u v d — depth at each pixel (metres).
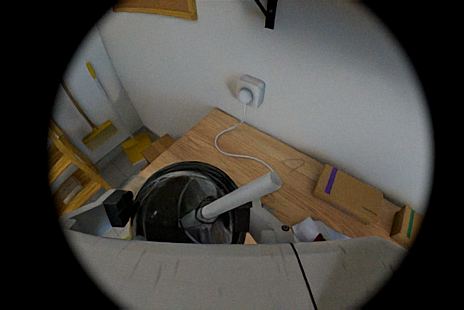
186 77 0.731
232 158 0.581
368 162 0.482
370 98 0.367
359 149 0.474
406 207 0.430
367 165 0.491
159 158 0.573
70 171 1.199
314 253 0.054
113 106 1.221
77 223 0.072
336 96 0.416
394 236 0.419
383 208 0.486
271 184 0.055
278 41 0.408
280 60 0.441
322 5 0.300
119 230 1.150
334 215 0.476
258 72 0.507
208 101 0.757
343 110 0.429
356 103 0.396
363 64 0.331
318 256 0.053
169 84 0.854
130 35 0.755
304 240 0.421
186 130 1.118
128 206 0.102
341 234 0.438
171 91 0.890
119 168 1.448
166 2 0.492
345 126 0.455
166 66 0.762
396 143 0.392
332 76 0.390
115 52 0.976
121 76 1.178
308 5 0.315
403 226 0.399
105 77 1.138
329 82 0.404
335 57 0.357
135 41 0.766
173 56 0.684
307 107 0.489
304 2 0.315
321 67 0.391
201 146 0.607
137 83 1.086
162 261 0.050
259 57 0.470
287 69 0.447
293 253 0.054
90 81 1.057
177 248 0.056
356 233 0.445
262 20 0.393
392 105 0.345
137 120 1.569
